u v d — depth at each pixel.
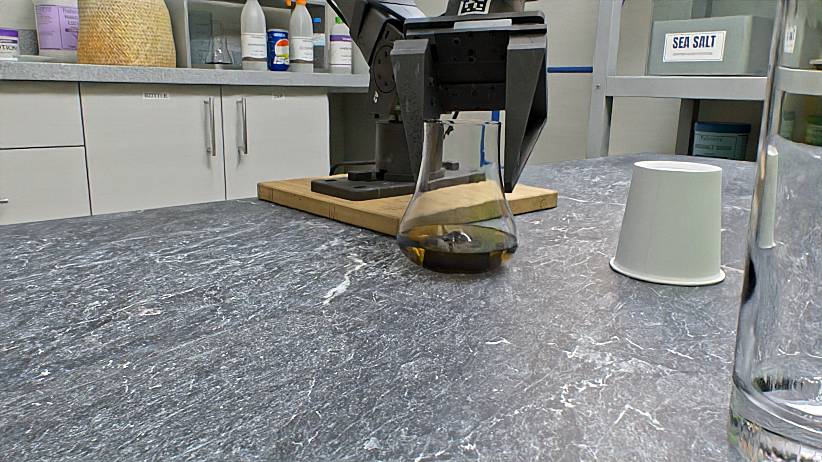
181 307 0.349
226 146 1.793
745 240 0.534
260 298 0.366
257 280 0.399
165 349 0.296
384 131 0.624
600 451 0.221
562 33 1.951
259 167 1.874
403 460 0.213
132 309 0.345
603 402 0.255
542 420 0.240
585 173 0.921
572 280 0.413
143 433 0.226
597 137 1.383
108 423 0.232
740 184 0.845
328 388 0.261
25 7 1.936
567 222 0.588
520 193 0.634
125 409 0.242
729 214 0.643
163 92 1.652
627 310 0.361
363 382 0.267
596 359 0.295
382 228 0.524
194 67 2.019
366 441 0.224
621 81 1.328
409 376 0.273
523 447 0.222
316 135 1.987
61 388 0.258
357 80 2.007
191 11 2.263
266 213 0.598
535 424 0.237
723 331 0.333
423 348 0.302
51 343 0.300
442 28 0.468
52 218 1.531
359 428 0.232
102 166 1.585
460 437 0.227
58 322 0.325
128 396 0.252
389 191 0.595
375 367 0.281
